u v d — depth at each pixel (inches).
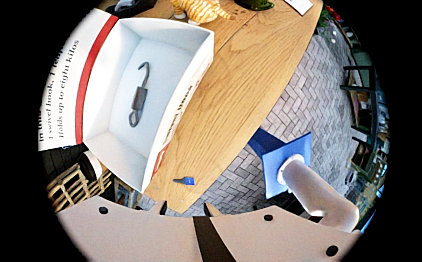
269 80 6.45
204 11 3.36
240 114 7.20
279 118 42.93
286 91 39.07
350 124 43.80
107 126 6.68
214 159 8.17
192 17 3.81
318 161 51.95
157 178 8.73
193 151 7.94
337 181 66.10
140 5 2.63
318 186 6.45
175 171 8.47
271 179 12.90
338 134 46.30
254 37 5.37
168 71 6.05
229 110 7.11
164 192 9.28
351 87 23.82
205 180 8.78
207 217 2.07
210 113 7.15
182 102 5.30
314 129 44.67
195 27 2.76
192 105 6.95
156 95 6.51
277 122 43.43
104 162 4.63
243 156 47.88
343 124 43.81
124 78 5.85
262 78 6.42
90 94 3.45
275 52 5.70
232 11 4.49
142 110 6.77
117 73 5.06
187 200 9.59
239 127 7.47
